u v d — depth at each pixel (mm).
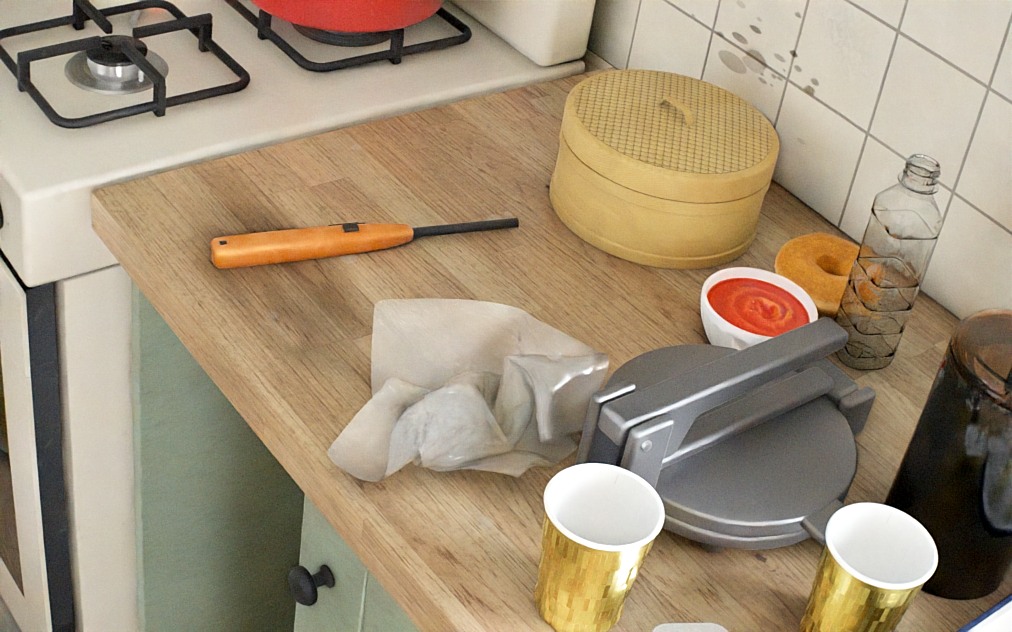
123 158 1346
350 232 1269
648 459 992
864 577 906
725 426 1071
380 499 1044
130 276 1273
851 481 1062
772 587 1024
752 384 1048
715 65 1499
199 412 1518
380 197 1355
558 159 1372
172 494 1562
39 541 1531
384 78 1532
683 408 1007
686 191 1276
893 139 1335
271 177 1358
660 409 993
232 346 1156
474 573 1000
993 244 1271
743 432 1084
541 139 1480
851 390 1136
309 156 1395
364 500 1041
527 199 1386
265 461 1624
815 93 1398
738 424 1076
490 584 993
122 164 1337
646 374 1125
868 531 975
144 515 1554
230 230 1282
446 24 1653
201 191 1324
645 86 1384
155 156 1355
